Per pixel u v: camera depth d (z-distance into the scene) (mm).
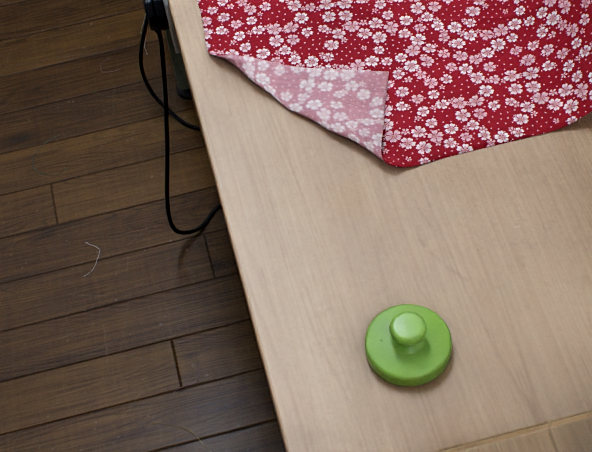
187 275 1880
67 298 1873
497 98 1006
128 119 2059
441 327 878
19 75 2131
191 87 1039
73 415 1764
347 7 1074
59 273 1900
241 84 1035
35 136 2054
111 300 1866
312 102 1010
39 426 1758
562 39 1013
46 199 1980
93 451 1730
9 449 1742
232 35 1066
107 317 1850
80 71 2126
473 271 918
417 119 1000
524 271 914
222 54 1050
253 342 1808
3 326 1854
